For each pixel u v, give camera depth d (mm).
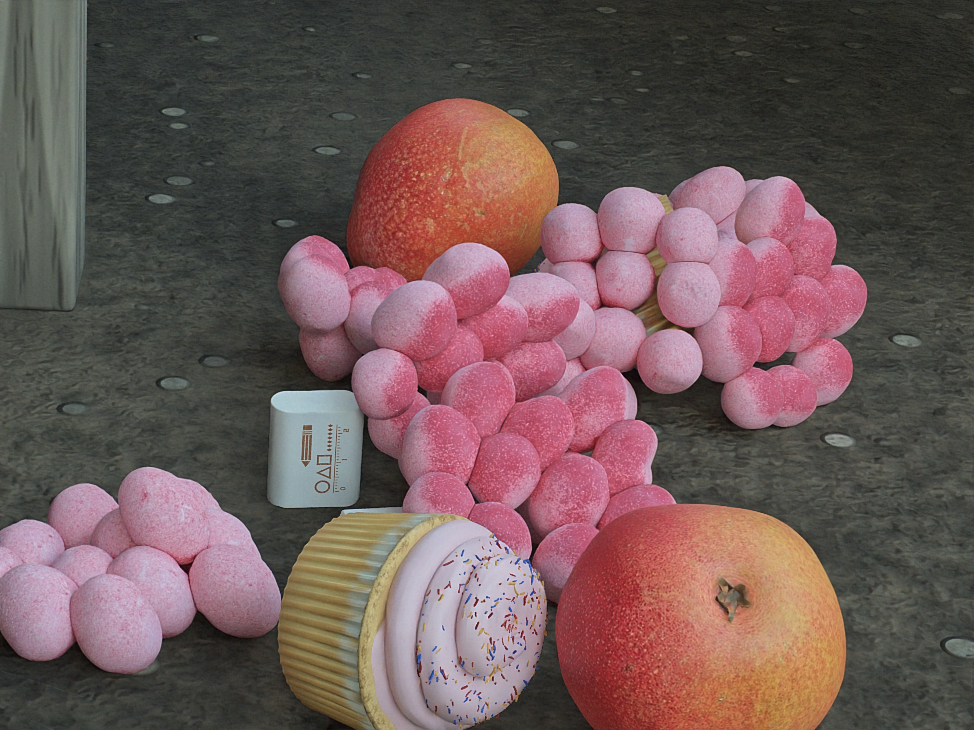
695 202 929
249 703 637
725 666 577
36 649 639
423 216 858
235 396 808
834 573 728
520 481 699
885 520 762
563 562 687
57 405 791
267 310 876
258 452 771
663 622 579
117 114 1061
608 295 793
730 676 578
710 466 788
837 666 592
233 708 634
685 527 593
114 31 1172
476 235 859
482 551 602
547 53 1195
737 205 934
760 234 819
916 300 934
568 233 798
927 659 685
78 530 685
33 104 827
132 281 891
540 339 764
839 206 1025
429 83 1136
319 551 612
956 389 859
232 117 1069
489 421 712
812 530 752
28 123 829
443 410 702
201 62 1138
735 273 793
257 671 652
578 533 690
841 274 839
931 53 1248
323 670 603
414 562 595
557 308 757
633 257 793
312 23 1211
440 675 590
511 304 747
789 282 814
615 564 593
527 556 688
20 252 849
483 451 702
